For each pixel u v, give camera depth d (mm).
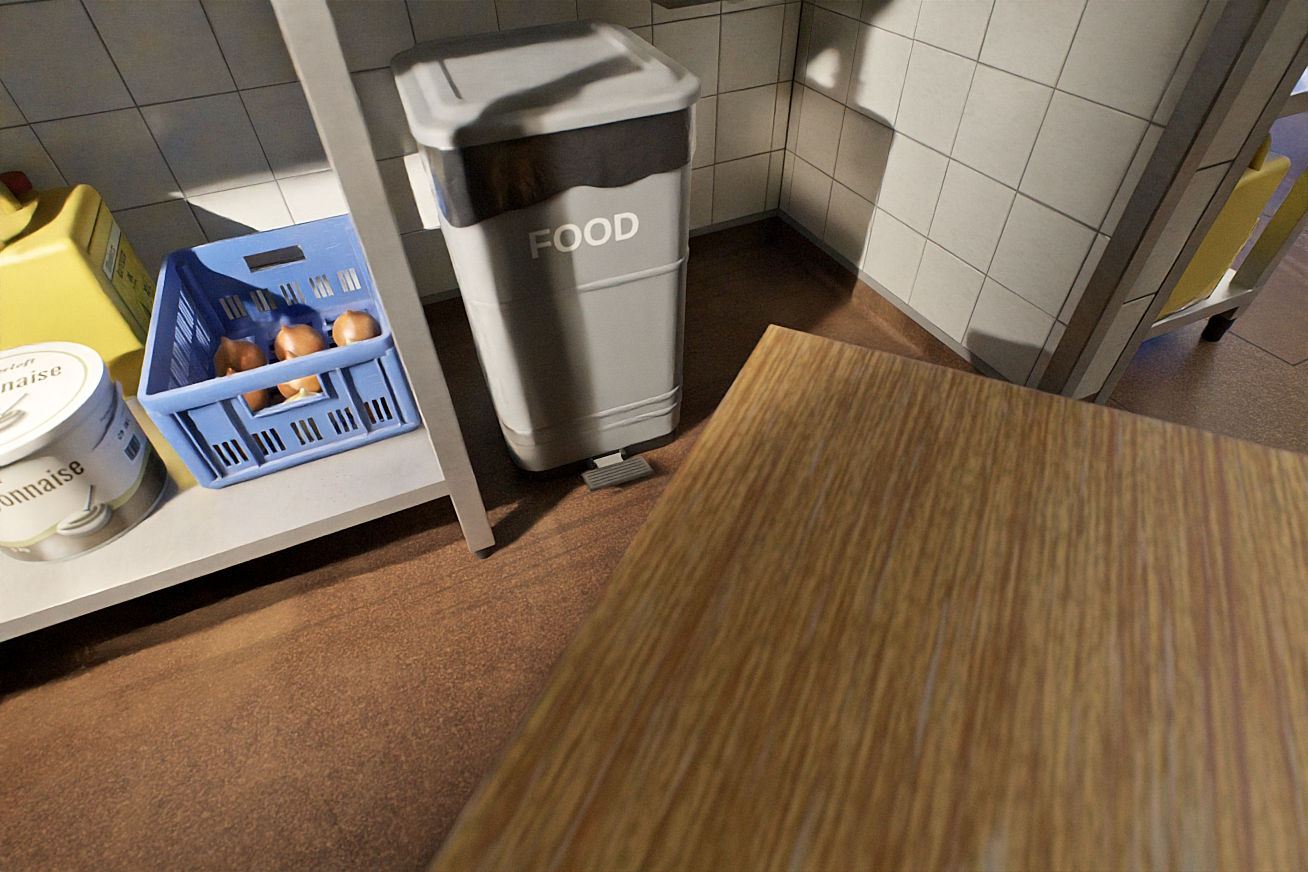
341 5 1082
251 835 786
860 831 397
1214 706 441
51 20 961
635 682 469
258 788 823
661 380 1098
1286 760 416
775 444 631
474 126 735
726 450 627
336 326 1072
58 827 800
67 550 823
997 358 1192
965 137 1114
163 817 803
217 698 908
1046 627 486
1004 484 584
